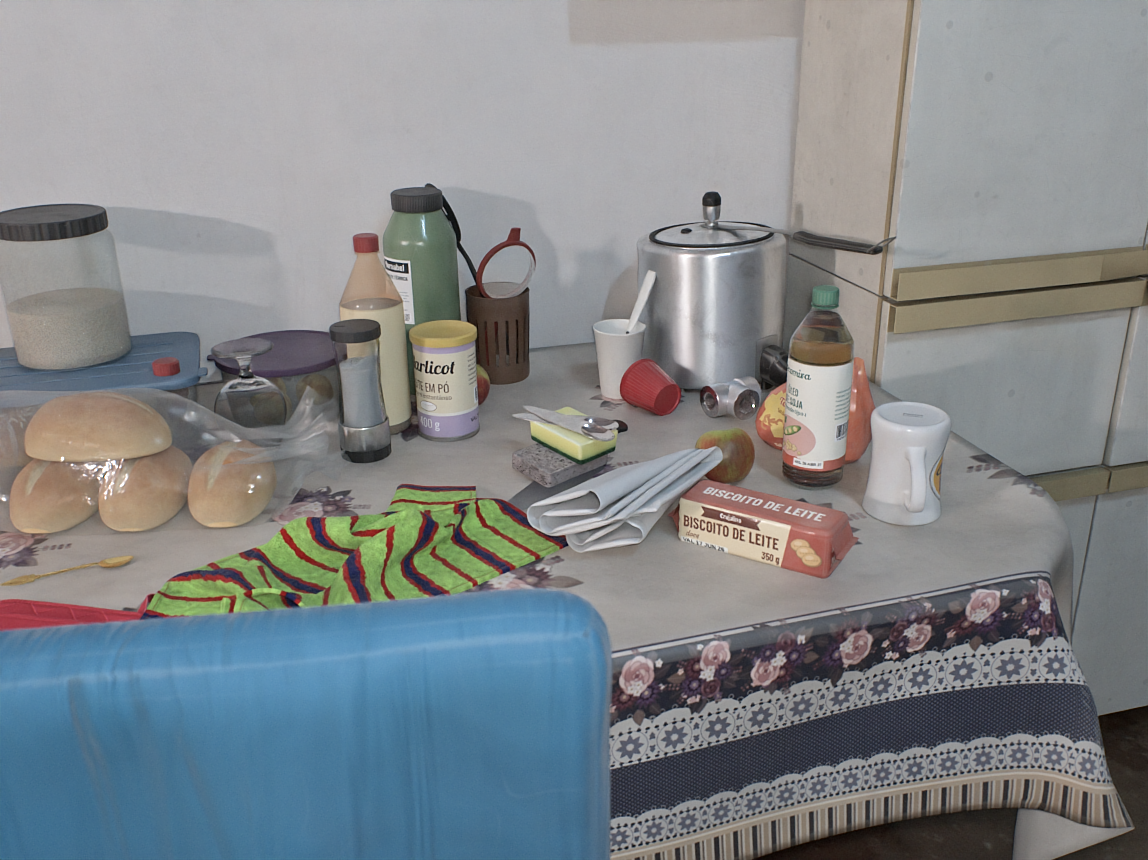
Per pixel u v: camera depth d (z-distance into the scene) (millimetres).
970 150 1539
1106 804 1134
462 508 1266
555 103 1684
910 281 1566
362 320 1416
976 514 1273
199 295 1634
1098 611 1945
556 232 1758
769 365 1623
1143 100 1591
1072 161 1594
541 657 507
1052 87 1541
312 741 506
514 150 1691
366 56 1582
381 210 1666
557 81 1673
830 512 1163
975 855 1866
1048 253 1640
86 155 1524
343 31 1561
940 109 1503
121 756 512
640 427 1535
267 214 1620
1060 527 1237
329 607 524
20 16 1445
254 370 1497
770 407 1457
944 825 1931
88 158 1526
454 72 1625
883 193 1570
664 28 1691
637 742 1042
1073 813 1151
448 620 511
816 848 1883
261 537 1246
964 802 1174
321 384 1604
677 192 1793
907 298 1575
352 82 1589
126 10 1476
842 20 1621
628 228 1791
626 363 1612
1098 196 1629
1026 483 1309
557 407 1611
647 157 1757
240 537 1247
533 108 1677
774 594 1114
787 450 1338
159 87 1520
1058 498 1797
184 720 498
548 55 1655
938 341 1640
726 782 1092
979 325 1651
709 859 1114
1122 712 2220
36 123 1493
